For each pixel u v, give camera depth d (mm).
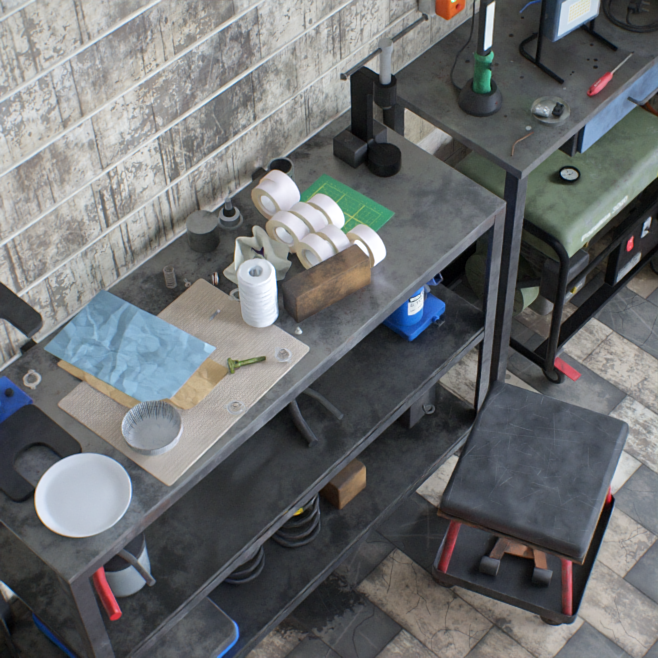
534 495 2970
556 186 3380
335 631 3227
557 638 3227
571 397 3649
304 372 2596
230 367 2575
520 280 3443
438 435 3424
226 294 2704
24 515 2397
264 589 3157
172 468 2458
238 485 2884
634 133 3499
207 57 2606
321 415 2996
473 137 3032
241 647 3069
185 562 2772
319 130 3040
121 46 2408
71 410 2530
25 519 2393
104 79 2420
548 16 3077
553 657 3198
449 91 3120
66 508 2397
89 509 2398
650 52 3215
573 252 3347
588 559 3259
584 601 3286
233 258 2765
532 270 3518
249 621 3108
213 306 2685
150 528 2818
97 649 2532
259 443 2948
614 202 3386
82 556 2351
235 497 2866
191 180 2774
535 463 3019
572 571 3239
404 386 3047
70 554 2353
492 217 2864
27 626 3090
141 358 2602
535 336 3771
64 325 2654
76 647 2656
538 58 3156
